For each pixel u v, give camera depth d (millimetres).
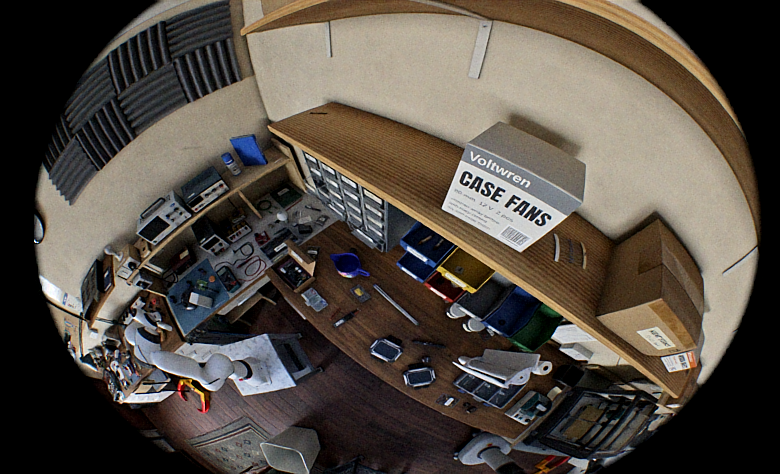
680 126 81
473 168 218
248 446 537
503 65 220
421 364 668
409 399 1154
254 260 1060
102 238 436
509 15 102
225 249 1082
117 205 492
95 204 344
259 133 1020
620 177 216
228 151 945
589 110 187
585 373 567
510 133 221
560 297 228
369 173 345
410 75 336
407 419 1027
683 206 135
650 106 106
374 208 591
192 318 788
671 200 153
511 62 208
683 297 96
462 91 305
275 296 1614
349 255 845
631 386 355
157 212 616
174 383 789
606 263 258
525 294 590
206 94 594
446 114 367
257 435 691
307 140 405
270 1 107
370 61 354
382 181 335
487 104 297
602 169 234
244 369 663
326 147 389
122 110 260
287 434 689
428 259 489
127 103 259
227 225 1182
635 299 146
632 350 155
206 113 679
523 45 171
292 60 482
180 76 400
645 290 137
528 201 203
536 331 553
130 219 603
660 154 137
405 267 653
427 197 319
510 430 431
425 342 708
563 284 239
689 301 89
